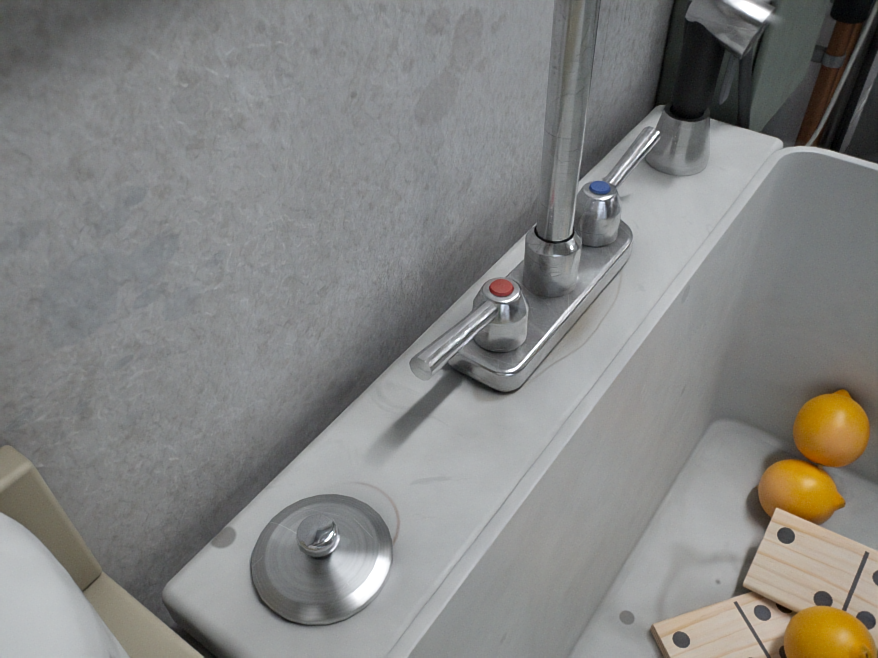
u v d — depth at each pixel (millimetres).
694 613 662
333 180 383
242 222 343
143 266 307
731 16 516
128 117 274
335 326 437
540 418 436
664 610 678
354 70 362
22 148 247
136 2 259
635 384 501
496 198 538
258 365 394
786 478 703
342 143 377
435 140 444
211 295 345
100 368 310
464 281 550
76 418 310
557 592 534
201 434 379
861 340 686
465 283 553
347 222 407
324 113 358
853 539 721
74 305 288
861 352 692
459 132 462
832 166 619
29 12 232
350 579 363
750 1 515
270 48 315
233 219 337
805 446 703
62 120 254
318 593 358
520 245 545
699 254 533
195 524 405
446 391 452
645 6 617
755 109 690
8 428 286
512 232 584
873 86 1133
